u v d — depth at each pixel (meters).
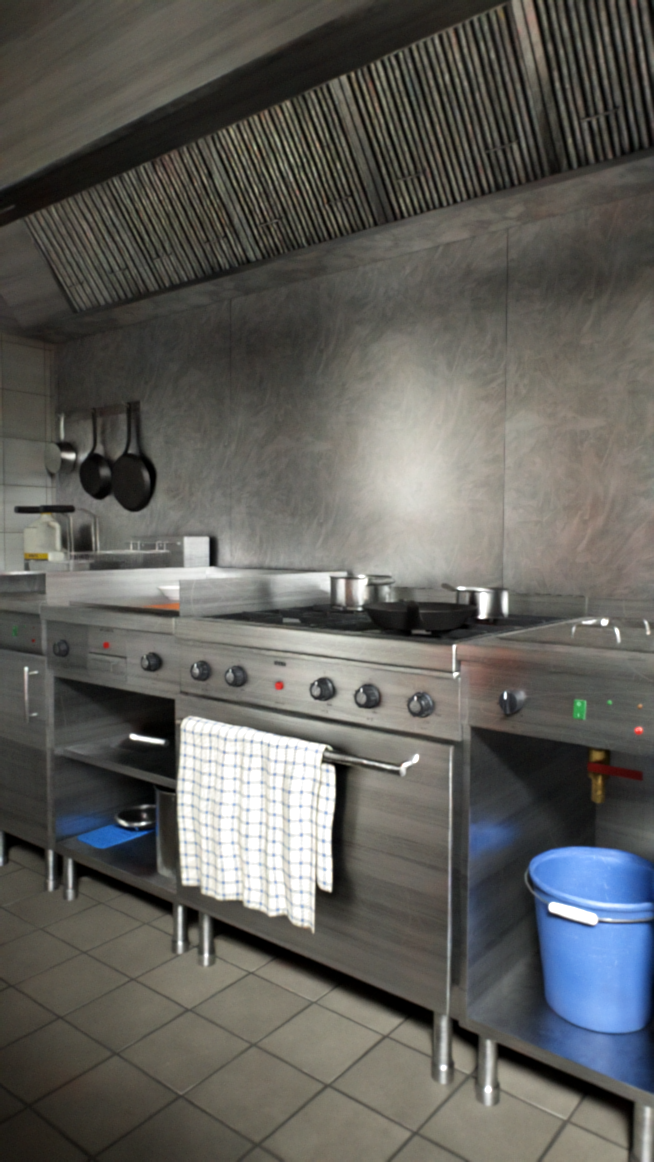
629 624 1.913
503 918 1.686
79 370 3.467
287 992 1.949
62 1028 1.802
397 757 1.614
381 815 1.644
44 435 3.592
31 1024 1.817
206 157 2.425
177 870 2.048
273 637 1.815
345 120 2.128
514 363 2.219
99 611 2.217
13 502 3.487
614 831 2.063
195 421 3.026
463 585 2.343
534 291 2.175
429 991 1.587
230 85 2.283
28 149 1.892
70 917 2.328
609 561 2.076
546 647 1.462
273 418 2.780
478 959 1.604
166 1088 1.608
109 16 1.688
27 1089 1.603
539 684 1.443
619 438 2.049
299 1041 1.759
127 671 2.181
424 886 1.585
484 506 2.292
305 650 1.757
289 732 1.793
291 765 1.697
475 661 1.500
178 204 2.586
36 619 2.449
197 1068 1.669
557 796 1.890
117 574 2.610
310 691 1.739
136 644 2.153
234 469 2.907
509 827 1.694
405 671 1.597
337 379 2.602
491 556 2.284
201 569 2.895
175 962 2.084
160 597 2.639
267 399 2.794
